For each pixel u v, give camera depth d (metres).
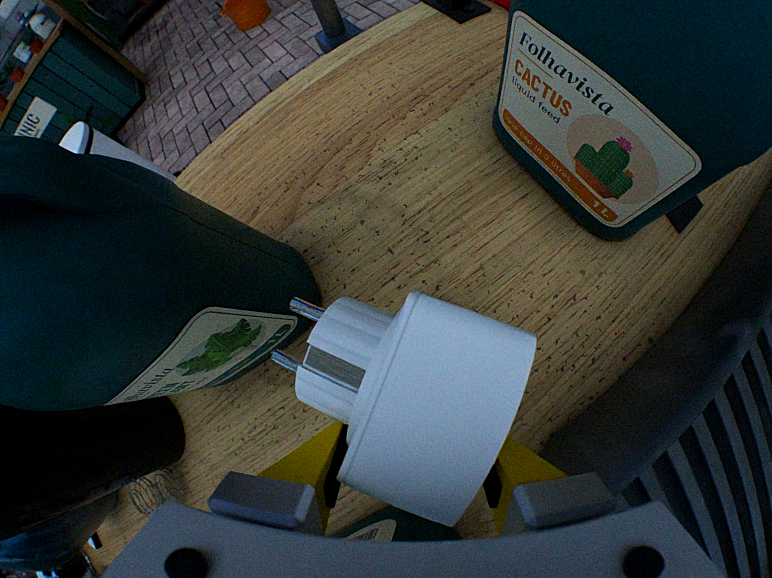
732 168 0.066
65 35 0.801
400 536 0.131
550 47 0.093
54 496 0.081
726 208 0.155
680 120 0.068
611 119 0.096
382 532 0.138
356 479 0.063
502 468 0.062
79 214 0.054
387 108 0.215
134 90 1.479
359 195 0.208
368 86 0.221
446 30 0.218
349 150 0.214
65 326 0.054
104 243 0.059
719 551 0.094
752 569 0.083
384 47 0.226
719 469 0.111
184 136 1.419
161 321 0.084
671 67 0.056
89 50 1.037
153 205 0.078
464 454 0.060
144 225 0.072
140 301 0.072
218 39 1.550
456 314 0.066
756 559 0.079
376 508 0.176
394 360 0.066
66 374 0.064
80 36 0.957
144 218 0.073
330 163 0.216
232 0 1.360
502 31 0.209
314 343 0.079
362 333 0.080
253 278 0.127
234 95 1.387
